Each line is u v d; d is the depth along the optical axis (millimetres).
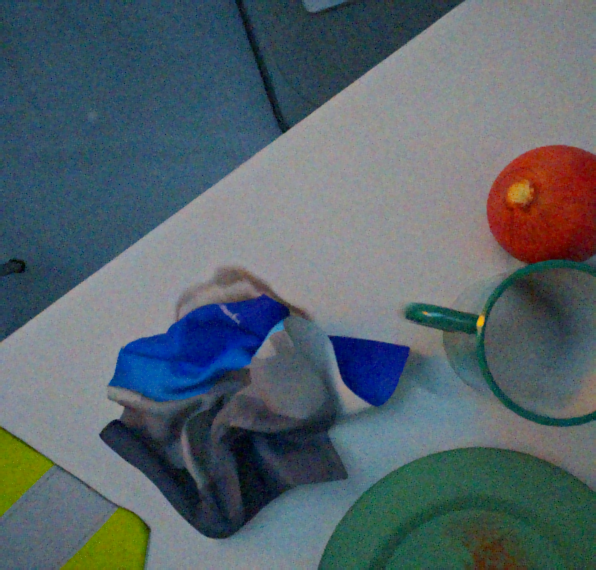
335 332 418
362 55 864
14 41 1171
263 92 1166
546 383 399
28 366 418
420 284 419
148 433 408
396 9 867
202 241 421
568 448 414
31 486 412
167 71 1168
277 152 423
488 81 425
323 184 422
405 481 397
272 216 421
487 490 398
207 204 422
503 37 426
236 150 1161
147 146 1162
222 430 371
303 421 369
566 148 364
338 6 865
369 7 867
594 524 396
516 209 352
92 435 416
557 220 350
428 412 416
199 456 400
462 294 404
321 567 394
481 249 420
